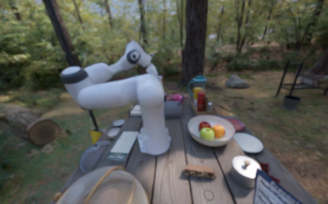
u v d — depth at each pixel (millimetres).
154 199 455
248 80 4053
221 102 2779
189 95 1334
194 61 3461
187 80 3776
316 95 2702
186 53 3548
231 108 2501
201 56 3419
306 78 2497
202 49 3360
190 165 529
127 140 753
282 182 759
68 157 1672
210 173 495
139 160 618
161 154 640
